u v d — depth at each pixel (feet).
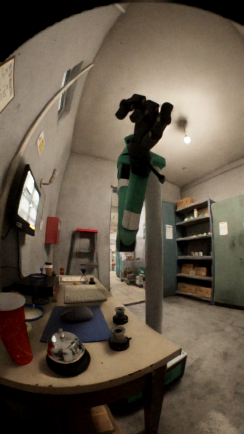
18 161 0.935
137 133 0.829
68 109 2.444
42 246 3.241
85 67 1.307
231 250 5.822
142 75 2.309
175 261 9.657
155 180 2.649
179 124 4.695
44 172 2.423
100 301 1.524
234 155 5.976
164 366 0.630
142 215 14.974
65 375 0.304
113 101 3.401
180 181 10.181
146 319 2.382
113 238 38.382
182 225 10.272
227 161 6.735
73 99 2.204
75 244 5.578
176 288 9.112
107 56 1.315
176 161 7.656
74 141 5.226
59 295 1.468
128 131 5.234
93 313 1.129
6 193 0.844
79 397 0.304
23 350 0.256
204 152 6.423
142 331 0.893
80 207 6.237
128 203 1.560
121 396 0.448
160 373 0.604
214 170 8.051
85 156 6.493
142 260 14.343
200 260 9.027
